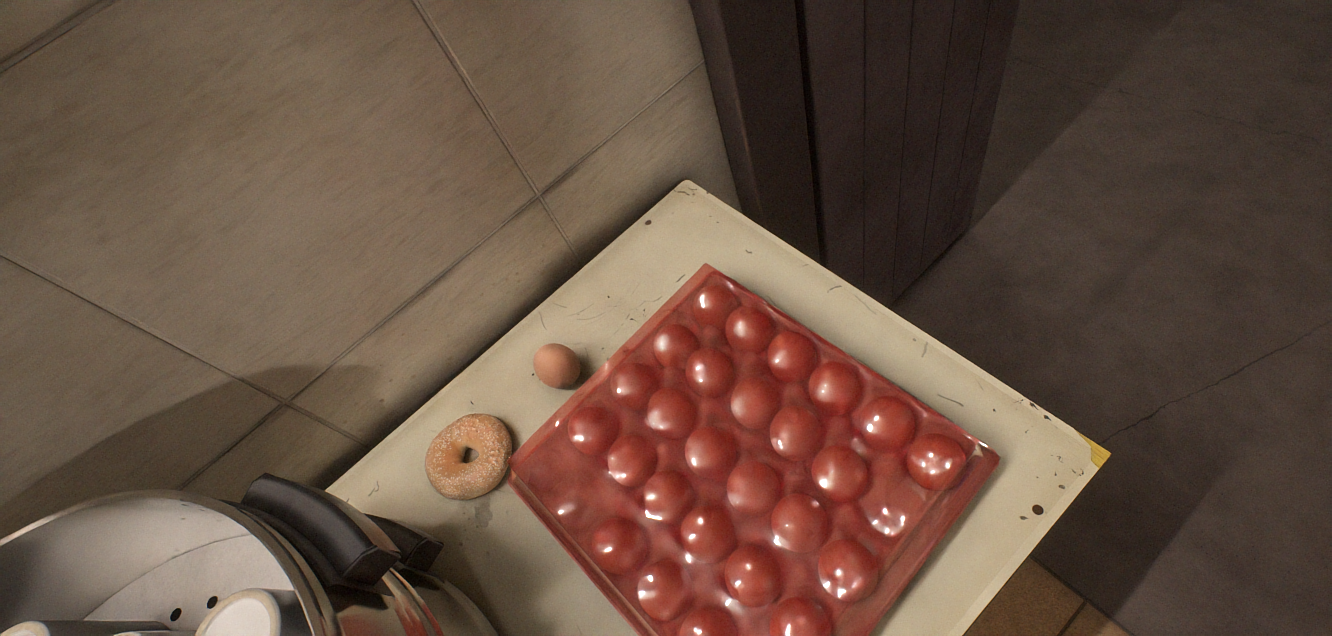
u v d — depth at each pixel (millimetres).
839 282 624
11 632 400
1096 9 1750
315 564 373
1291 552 1031
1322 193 1327
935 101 995
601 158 658
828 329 600
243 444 565
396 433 659
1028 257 1414
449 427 617
